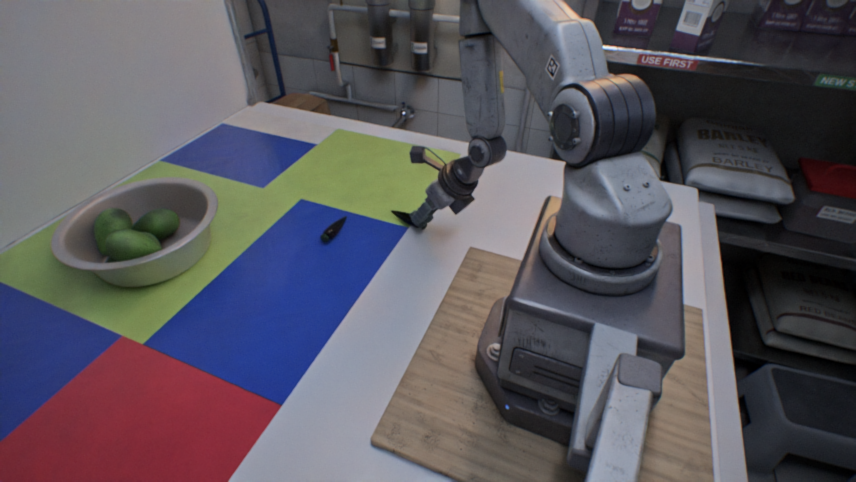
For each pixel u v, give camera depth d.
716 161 1.235
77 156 0.919
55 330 0.690
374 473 0.530
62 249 0.710
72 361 0.648
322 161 1.076
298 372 0.634
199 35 1.111
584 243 0.426
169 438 0.561
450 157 1.091
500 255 0.802
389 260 0.812
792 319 1.418
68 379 0.625
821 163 1.248
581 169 0.426
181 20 1.056
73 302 0.734
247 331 0.689
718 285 0.768
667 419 0.567
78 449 0.551
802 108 1.417
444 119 1.909
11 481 0.523
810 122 1.432
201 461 0.540
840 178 1.190
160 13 1.004
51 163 0.877
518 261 0.790
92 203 0.807
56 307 0.726
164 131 1.089
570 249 0.443
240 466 0.536
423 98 1.883
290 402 0.600
